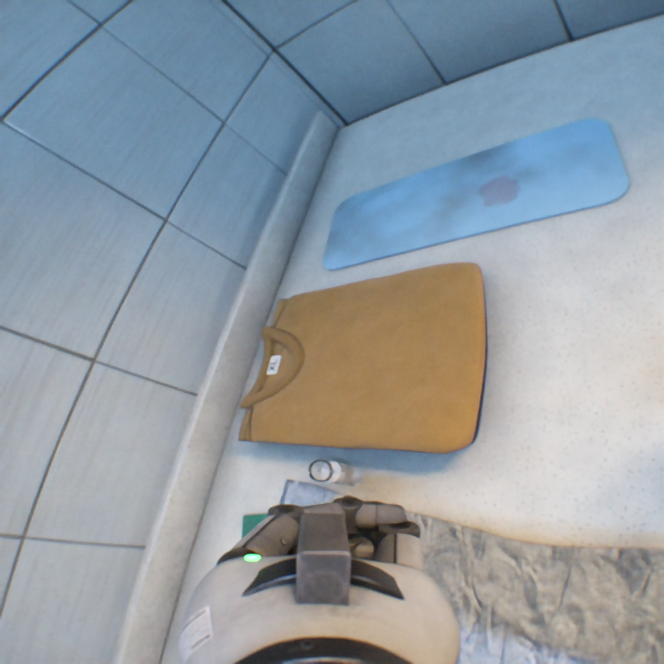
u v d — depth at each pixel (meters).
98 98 0.414
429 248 0.436
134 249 0.445
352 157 0.622
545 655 0.212
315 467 0.386
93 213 0.410
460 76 0.624
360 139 0.636
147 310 0.452
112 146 0.427
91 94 0.407
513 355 0.326
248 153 0.582
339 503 0.210
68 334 0.385
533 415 0.294
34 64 0.357
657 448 0.236
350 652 0.083
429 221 0.450
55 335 0.375
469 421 0.285
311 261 0.549
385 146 0.583
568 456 0.267
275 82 0.633
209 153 0.529
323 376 0.395
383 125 0.617
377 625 0.101
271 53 0.632
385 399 0.338
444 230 0.431
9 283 0.346
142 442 0.433
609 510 0.236
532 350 0.318
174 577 0.404
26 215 0.359
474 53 0.578
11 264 0.348
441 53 0.590
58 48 0.375
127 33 0.437
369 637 0.096
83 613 0.354
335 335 0.412
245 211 0.571
